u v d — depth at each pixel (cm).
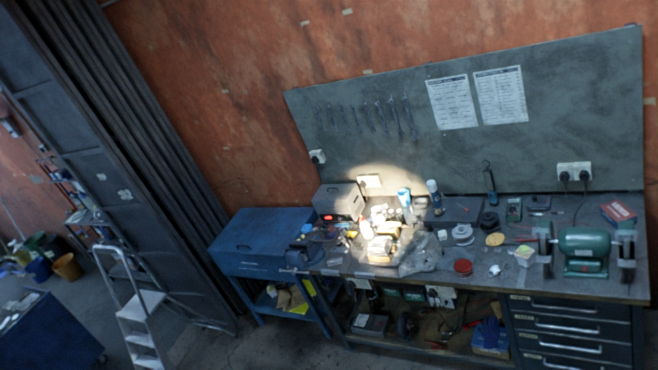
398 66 241.5
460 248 239.7
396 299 324.7
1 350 343.9
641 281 187.3
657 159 214.2
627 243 181.9
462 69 223.0
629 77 193.8
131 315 323.4
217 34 280.4
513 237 232.2
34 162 504.0
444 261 236.5
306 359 334.7
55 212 567.2
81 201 486.2
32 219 617.2
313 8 241.6
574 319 211.2
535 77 210.5
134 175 313.5
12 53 276.6
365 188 302.3
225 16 269.4
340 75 260.6
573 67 200.8
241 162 348.0
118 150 304.1
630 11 182.8
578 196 238.0
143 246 365.6
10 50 275.6
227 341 380.3
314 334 351.0
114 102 302.7
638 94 196.4
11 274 651.0
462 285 221.9
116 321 462.7
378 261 254.3
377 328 302.6
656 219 233.0
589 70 198.8
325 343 340.0
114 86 302.6
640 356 209.1
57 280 583.5
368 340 305.5
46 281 592.9
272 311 359.9
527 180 246.0
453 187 270.4
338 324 310.6
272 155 327.9
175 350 395.3
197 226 357.9
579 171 225.9
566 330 218.0
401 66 240.7
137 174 331.3
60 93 283.4
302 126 291.9
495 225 240.5
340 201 284.3
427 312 304.3
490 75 218.8
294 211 332.5
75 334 389.9
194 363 374.2
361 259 260.4
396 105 251.9
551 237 202.6
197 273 357.0
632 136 208.3
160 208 348.0
